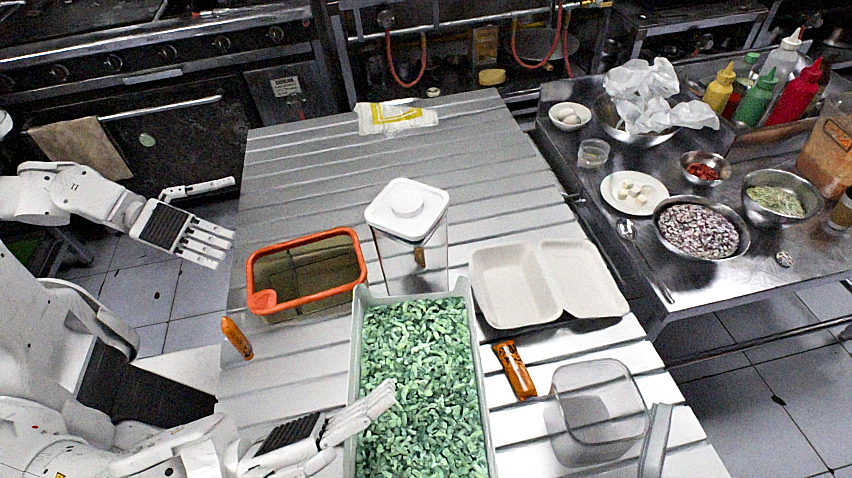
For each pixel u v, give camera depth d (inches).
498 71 89.94
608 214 43.06
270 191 41.28
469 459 20.85
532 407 26.28
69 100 59.42
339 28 70.16
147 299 69.31
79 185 27.77
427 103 49.47
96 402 28.13
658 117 40.36
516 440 25.10
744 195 39.10
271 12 54.88
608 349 28.88
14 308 22.45
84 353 28.15
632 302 62.71
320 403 27.37
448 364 24.17
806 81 42.68
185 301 68.52
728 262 38.23
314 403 27.40
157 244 29.28
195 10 56.24
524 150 42.63
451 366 24.18
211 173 71.28
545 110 53.97
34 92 57.64
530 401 27.00
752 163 46.50
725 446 49.25
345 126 47.59
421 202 24.65
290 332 30.94
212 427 17.72
